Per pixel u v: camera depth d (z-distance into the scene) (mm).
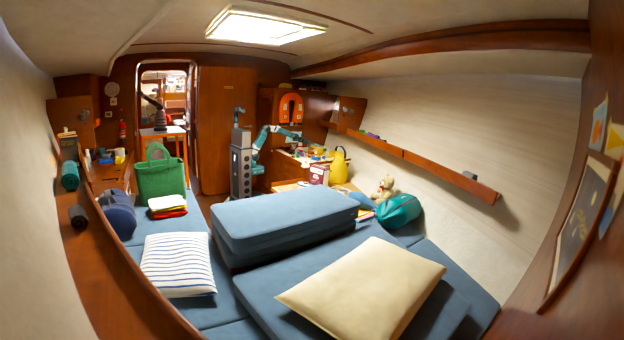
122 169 1780
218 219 997
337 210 1160
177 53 2449
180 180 1550
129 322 262
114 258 404
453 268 1005
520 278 703
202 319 684
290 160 2602
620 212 95
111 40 800
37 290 142
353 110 2365
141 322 271
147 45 1812
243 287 767
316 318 581
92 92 1740
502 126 1014
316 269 894
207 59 2603
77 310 216
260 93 3119
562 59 468
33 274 158
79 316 206
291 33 1499
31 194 328
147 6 520
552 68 602
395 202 1372
